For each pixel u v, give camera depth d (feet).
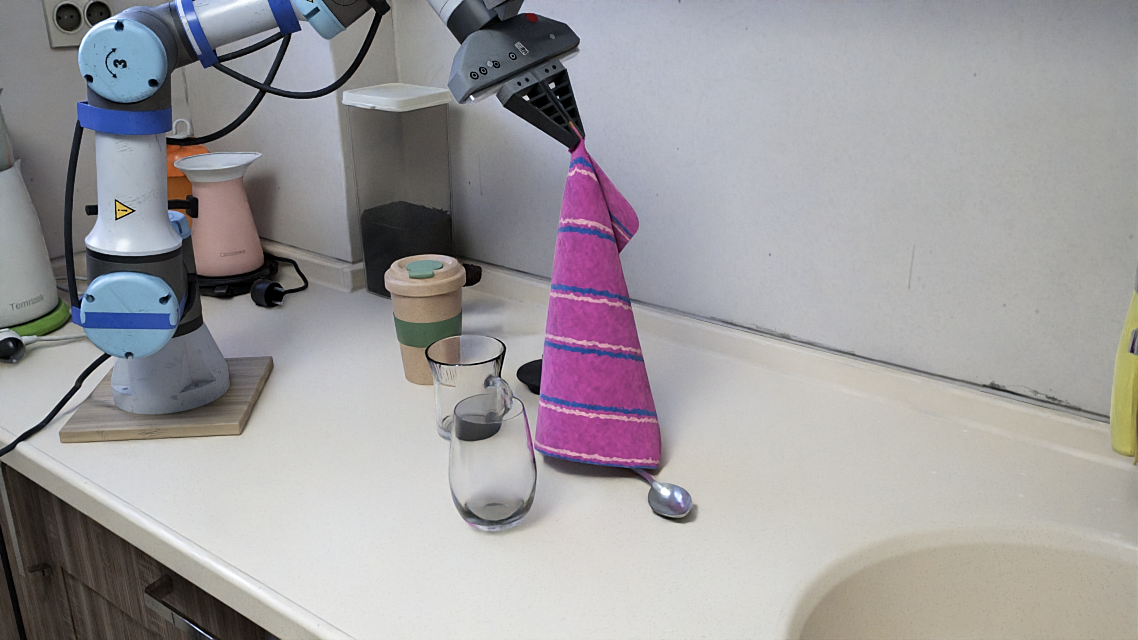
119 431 3.990
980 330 3.913
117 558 4.124
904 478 3.612
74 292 3.585
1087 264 3.613
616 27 4.567
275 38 3.829
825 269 4.248
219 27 3.731
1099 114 3.463
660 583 3.094
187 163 5.479
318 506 3.536
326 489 3.637
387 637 2.896
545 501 3.530
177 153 5.719
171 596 3.905
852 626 3.240
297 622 2.978
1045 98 3.554
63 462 3.860
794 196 4.247
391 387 4.390
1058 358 3.761
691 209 4.578
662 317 4.746
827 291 4.269
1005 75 3.615
